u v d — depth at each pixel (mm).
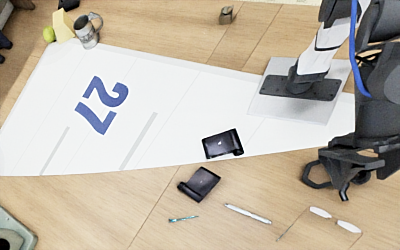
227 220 840
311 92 786
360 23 352
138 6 1192
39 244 1179
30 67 1465
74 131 1217
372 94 331
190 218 895
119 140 1092
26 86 1446
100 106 1176
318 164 759
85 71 1262
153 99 1056
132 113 1089
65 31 1315
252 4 946
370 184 697
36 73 1428
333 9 485
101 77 1208
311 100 790
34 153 1311
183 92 1001
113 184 1063
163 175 972
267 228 785
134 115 1082
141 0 1191
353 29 363
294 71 716
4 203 1339
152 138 1023
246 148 857
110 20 1255
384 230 666
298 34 854
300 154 784
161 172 978
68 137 1227
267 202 799
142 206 985
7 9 2690
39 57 1446
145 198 986
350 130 739
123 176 1049
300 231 746
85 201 1110
